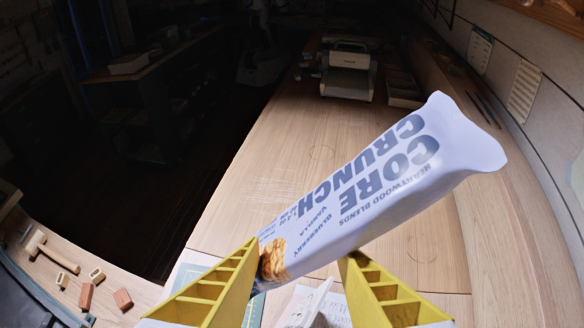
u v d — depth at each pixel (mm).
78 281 481
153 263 1432
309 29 3727
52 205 1786
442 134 97
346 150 742
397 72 1107
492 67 558
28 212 1714
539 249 261
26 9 1609
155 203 1808
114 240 1556
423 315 65
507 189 352
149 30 3416
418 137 100
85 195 1877
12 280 399
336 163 703
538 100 366
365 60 940
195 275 472
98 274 480
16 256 504
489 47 562
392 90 984
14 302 358
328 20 2134
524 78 409
